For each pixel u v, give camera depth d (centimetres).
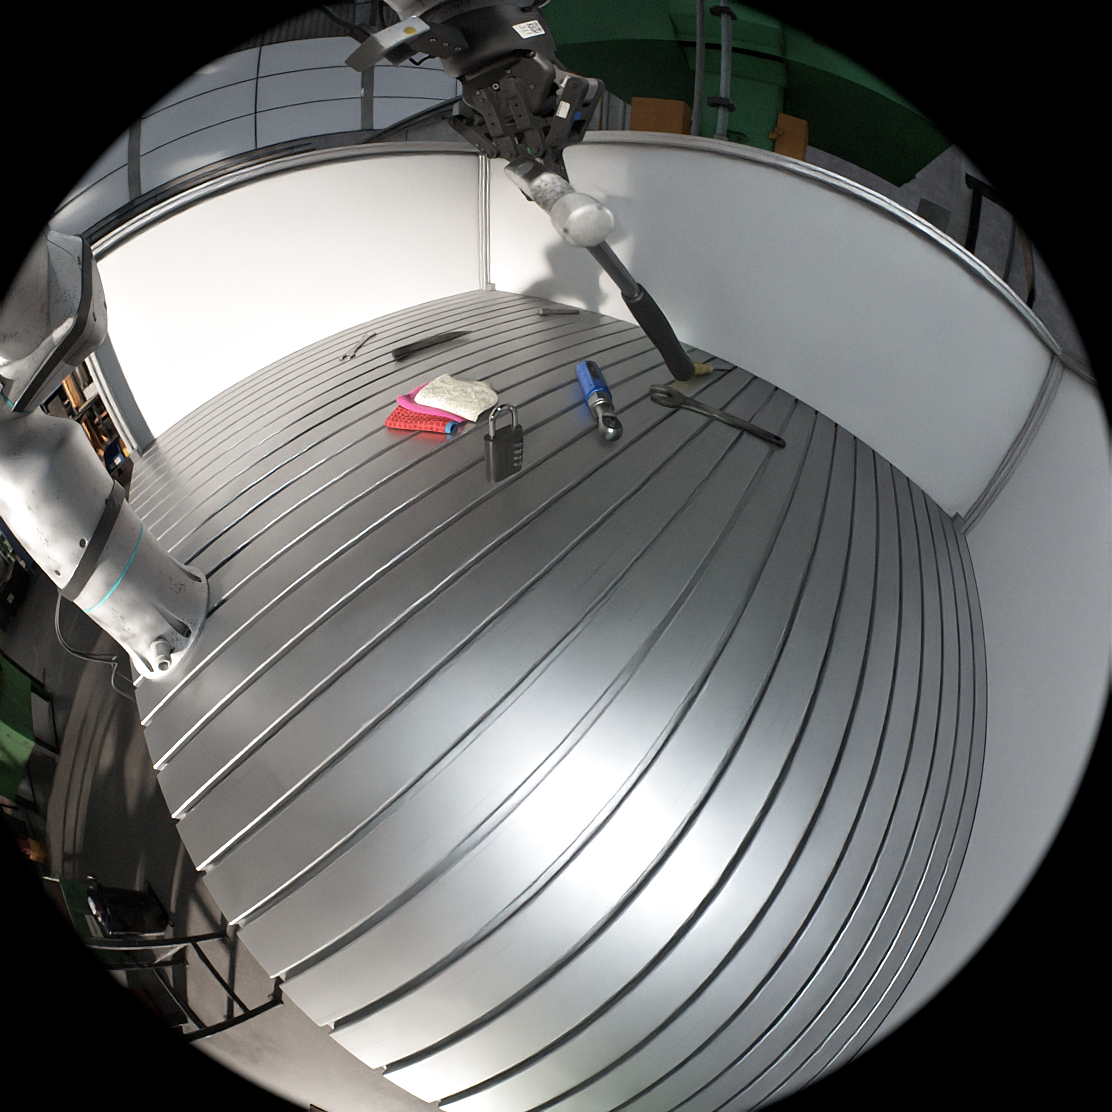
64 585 13.1
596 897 18.8
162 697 23.9
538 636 32.1
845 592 35.6
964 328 25.3
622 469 46.5
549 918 17.8
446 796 23.4
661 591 35.3
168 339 46.5
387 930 16.0
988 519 36.8
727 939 15.1
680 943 15.6
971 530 43.6
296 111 205.3
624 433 51.8
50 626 89.9
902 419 50.9
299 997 9.2
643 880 20.3
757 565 37.7
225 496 42.6
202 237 36.4
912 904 10.1
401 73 246.5
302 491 42.8
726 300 67.5
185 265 37.9
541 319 86.6
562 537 39.0
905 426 51.0
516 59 6.7
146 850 49.6
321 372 67.4
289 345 76.9
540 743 26.4
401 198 68.0
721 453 50.7
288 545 37.3
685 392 62.8
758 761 24.7
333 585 34.3
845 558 40.6
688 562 37.6
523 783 24.5
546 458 48.3
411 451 47.7
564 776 24.8
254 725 24.7
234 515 40.1
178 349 50.6
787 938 13.6
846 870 16.4
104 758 64.4
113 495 17.8
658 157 48.5
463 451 47.7
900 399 48.8
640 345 77.7
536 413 54.1
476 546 37.9
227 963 33.8
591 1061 8.0
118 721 78.0
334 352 75.1
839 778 22.4
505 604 34.1
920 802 18.0
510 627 32.5
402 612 32.9
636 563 38.8
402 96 312.6
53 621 92.9
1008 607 24.4
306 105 205.5
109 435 236.8
